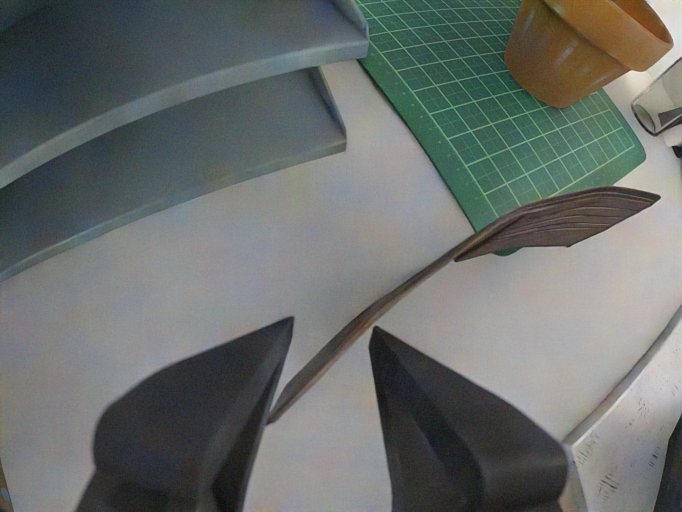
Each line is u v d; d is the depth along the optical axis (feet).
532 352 0.640
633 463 0.527
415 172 0.726
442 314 0.645
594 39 0.509
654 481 0.512
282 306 0.622
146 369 0.562
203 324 0.598
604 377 0.638
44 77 0.397
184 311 0.600
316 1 0.468
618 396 0.585
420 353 0.300
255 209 0.668
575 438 0.557
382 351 0.335
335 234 0.669
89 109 0.358
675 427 0.556
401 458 0.254
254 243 0.649
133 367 0.560
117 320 0.580
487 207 0.711
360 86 0.782
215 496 0.212
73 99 0.368
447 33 0.877
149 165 0.639
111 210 0.600
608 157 0.820
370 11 0.870
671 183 0.864
